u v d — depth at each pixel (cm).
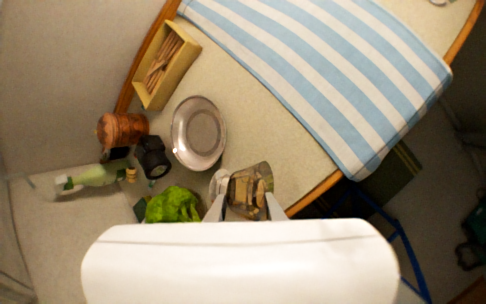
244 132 33.8
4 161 25.3
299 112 28.3
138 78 42.9
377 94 21.9
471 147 49.4
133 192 57.6
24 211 29.8
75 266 34.0
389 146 22.3
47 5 15.0
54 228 35.7
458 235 61.8
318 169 28.1
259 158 33.0
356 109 23.9
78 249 38.0
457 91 46.6
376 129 22.4
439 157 71.0
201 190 40.9
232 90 33.8
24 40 15.6
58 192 38.1
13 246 17.4
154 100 39.2
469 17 9.1
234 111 34.2
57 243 33.8
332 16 22.8
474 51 22.9
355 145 24.3
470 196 57.7
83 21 24.5
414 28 16.7
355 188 84.8
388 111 21.2
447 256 65.5
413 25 16.6
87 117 44.6
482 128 38.5
